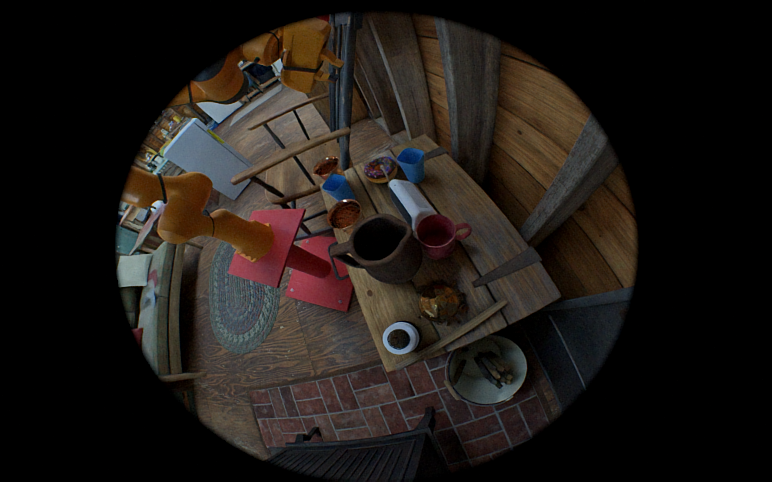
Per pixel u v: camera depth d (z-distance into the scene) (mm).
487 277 419
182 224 427
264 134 2375
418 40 528
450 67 343
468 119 489
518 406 611
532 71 282
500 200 782
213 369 1178
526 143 454
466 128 519
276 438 841
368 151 1471
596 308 265
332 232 1270
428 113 870
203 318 1409
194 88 286
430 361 817
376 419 769
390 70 631
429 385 773
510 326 765
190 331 1418
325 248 1223
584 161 206
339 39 535
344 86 501
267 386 997
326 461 461
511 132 484
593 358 296
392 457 421
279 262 691
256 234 679
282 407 917
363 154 1474
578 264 473
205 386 1143
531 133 414
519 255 411
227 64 232
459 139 553
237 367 1118
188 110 3830
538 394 601
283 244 718
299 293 1162
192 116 4033
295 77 336
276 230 761
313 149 1002
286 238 724
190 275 1717
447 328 409
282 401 935
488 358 632
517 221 732
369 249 457
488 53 311
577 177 234
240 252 693
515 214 721
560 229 500
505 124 485
